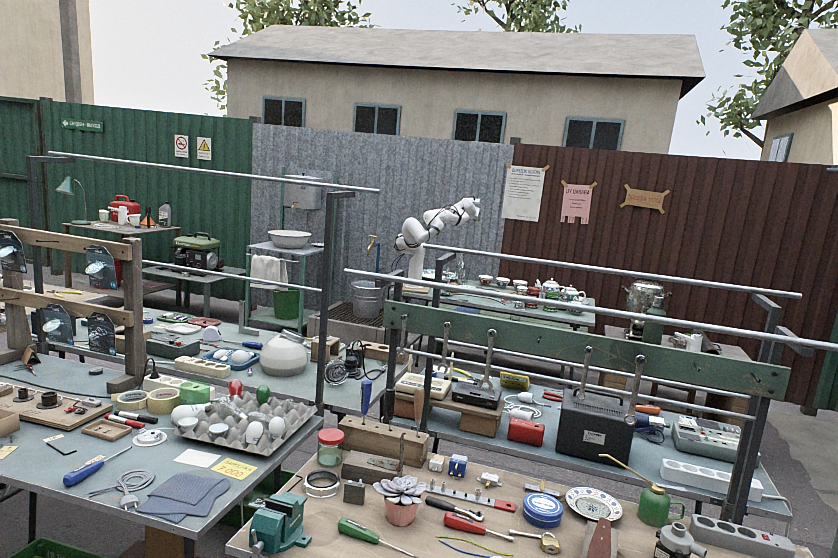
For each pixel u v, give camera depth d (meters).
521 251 4.525
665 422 2.009
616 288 4.362
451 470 1.529
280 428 1.555
